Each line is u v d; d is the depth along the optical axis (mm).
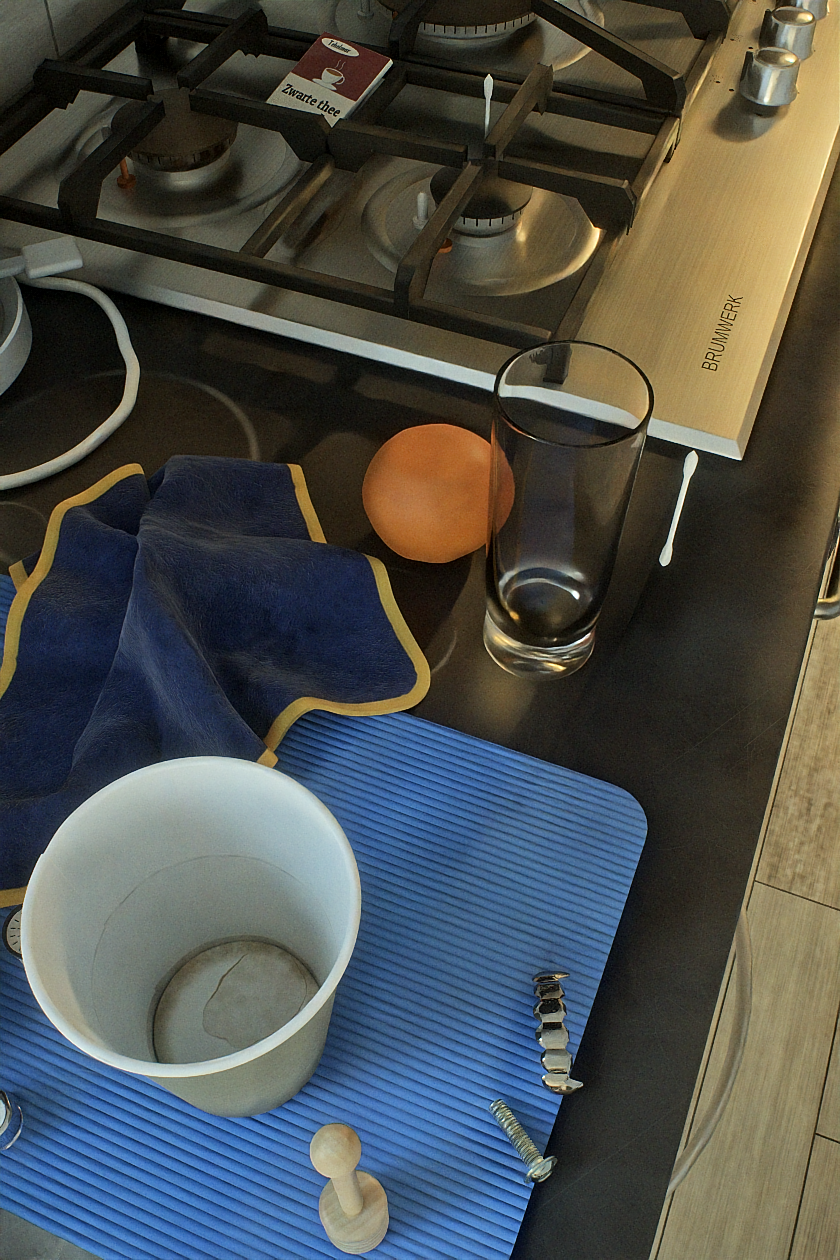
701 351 594
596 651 488
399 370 596
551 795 442
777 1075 1270
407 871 423
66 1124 369
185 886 366
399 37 724
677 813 442
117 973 353
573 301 579
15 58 753
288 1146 365
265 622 478
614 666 484
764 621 498
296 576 484
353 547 523
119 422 566
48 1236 352
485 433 568
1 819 414
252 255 604
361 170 696
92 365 599
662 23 815
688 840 435
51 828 415
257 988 388
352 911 298
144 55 785
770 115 739
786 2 809
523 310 614
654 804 445
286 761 451
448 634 494
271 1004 384
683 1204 1189
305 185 642
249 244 608
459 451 485
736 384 579
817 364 601
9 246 649
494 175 645
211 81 762
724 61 782
